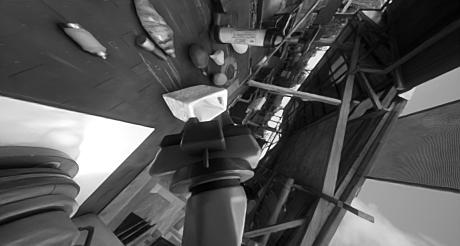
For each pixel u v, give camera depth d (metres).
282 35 0.301
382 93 2.367
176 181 0.063
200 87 0.441
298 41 0.300
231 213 0.054
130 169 0.397
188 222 0.055
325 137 1.935
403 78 1.616
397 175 0.951
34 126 0.181
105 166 0.309
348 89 1.906
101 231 0.313
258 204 1.789
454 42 1.270
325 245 0.901
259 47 2.308
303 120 6.292
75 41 0.178
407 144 1.067
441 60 1.294
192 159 0.077
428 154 0.878
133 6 0.209
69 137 0.221
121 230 1.187
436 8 1.761
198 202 0.058
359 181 1.135
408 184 0.821
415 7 2.267
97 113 0.245
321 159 1.655
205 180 0.068
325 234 0.956
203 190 0.065
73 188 0.177
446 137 0.860
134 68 0.258
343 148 1.685
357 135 1.747
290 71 6.700
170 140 0.098
